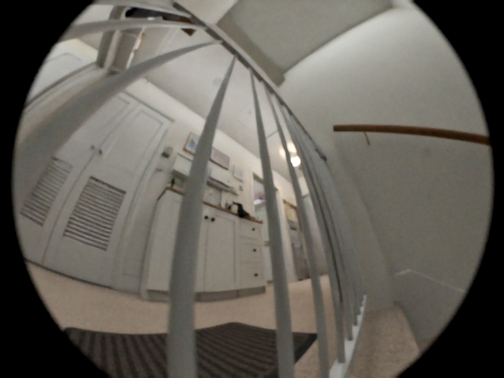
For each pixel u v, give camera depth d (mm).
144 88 1539
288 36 1349
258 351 221
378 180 562
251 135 2744
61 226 496
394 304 274
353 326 164
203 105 2165
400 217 434
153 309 478
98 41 877
